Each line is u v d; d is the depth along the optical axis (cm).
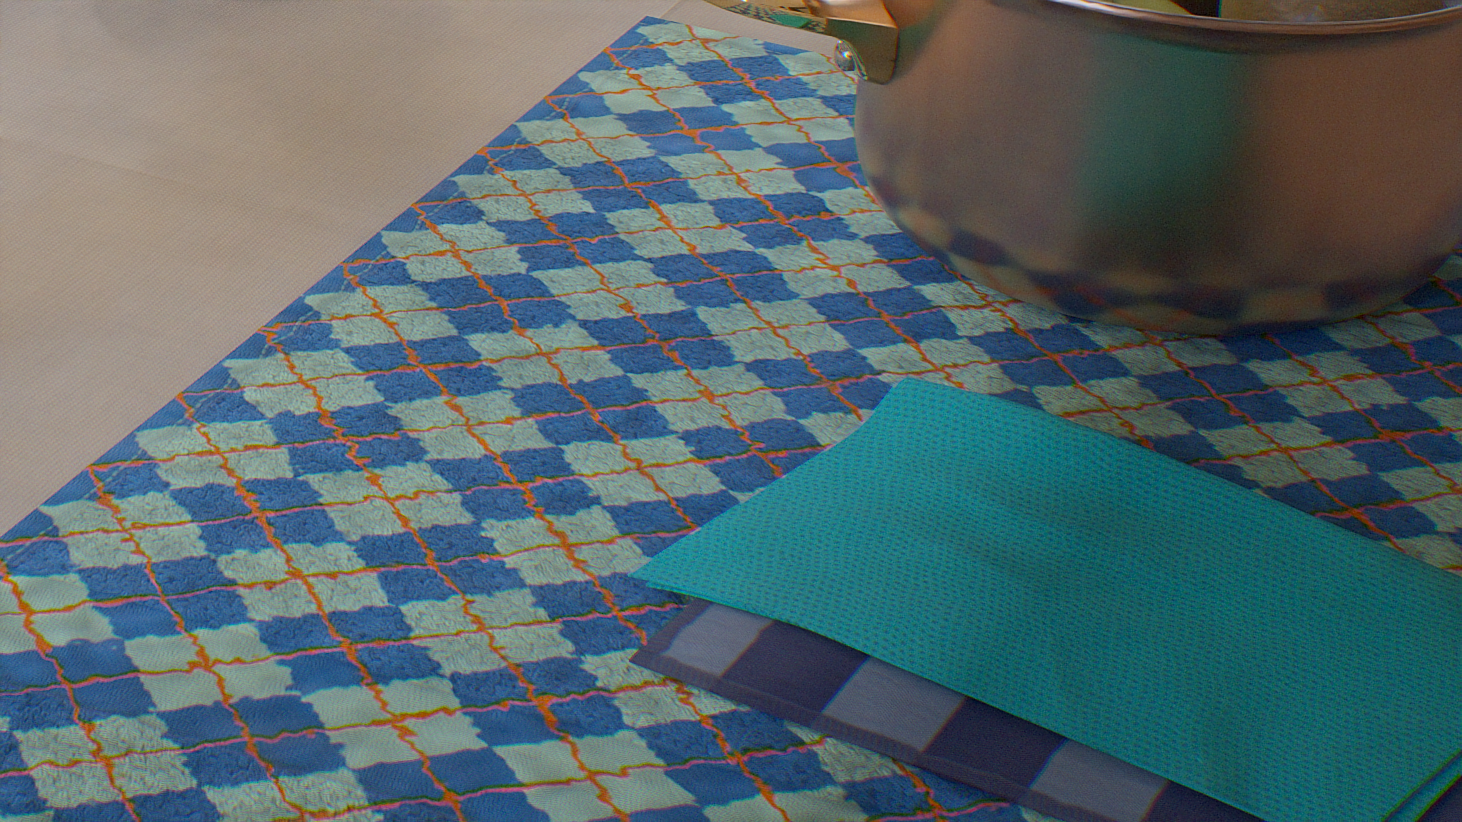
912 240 98.2
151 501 86.4
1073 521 85.1
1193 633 81.0
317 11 113.6
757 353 94.0
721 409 91.3
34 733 77.7
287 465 88.2
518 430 90.1
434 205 100.9
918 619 81.2
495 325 94.9
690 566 83.6
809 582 82.5
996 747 77.8
